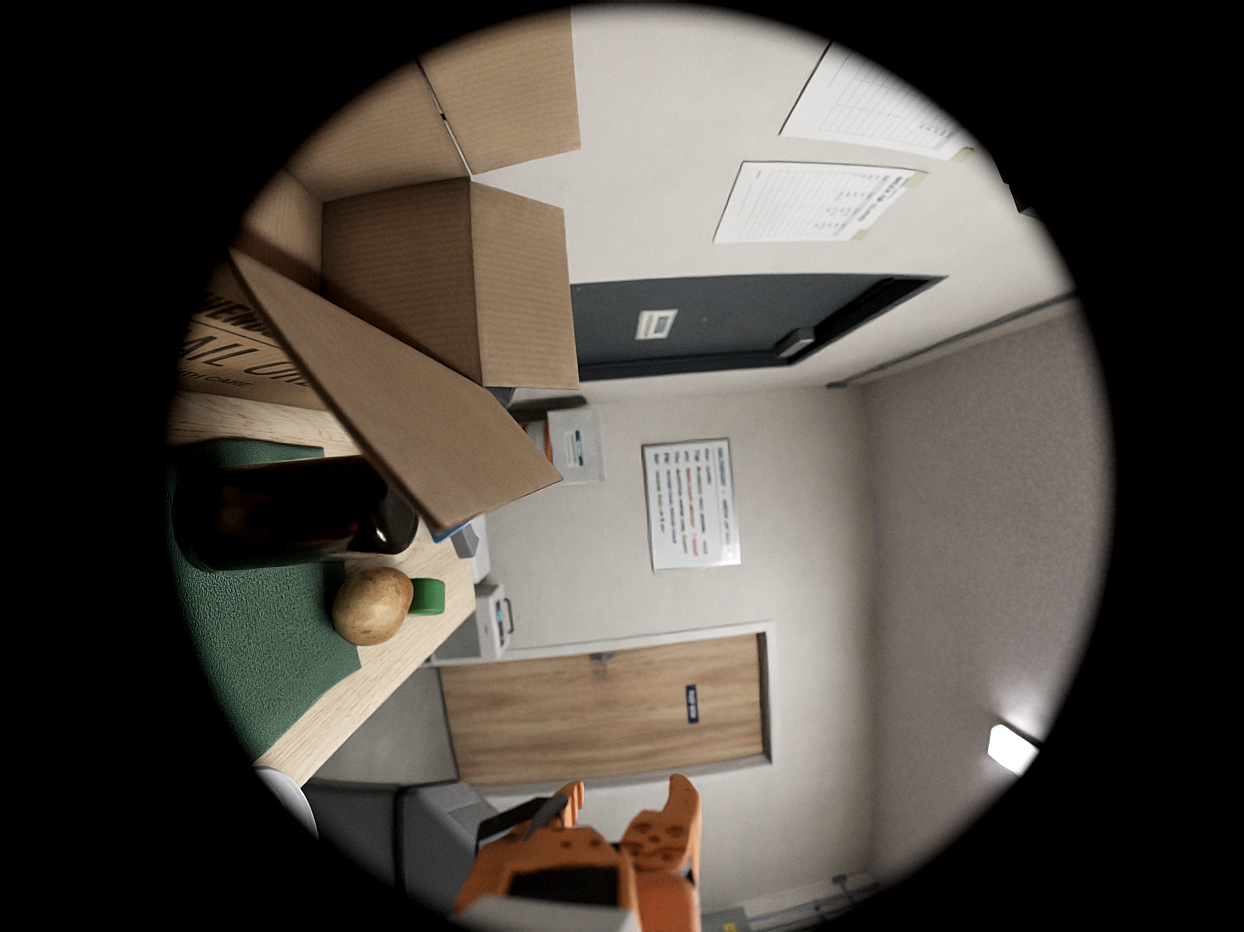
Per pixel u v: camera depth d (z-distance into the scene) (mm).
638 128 450
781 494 2463
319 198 354
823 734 2517
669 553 2415
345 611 337
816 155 508
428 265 375
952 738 1851
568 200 578
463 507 124
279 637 286
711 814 2482
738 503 2447
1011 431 1481
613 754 2511
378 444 104
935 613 1995
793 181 562
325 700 330
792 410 2457
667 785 2446
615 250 738
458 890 747
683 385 2064
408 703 2025
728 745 2557
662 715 2525
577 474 2008
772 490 2459
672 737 2532
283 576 302
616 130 450
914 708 2167
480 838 119
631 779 2482
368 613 345
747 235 713
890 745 2392
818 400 2466
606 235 685
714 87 393
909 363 1934
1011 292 1003
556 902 72
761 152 502
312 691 312
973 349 1622
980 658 1693
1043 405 1321
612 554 2406
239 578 256
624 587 2414
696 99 410
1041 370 1308
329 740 324
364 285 372
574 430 1992
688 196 594
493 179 511
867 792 2553
